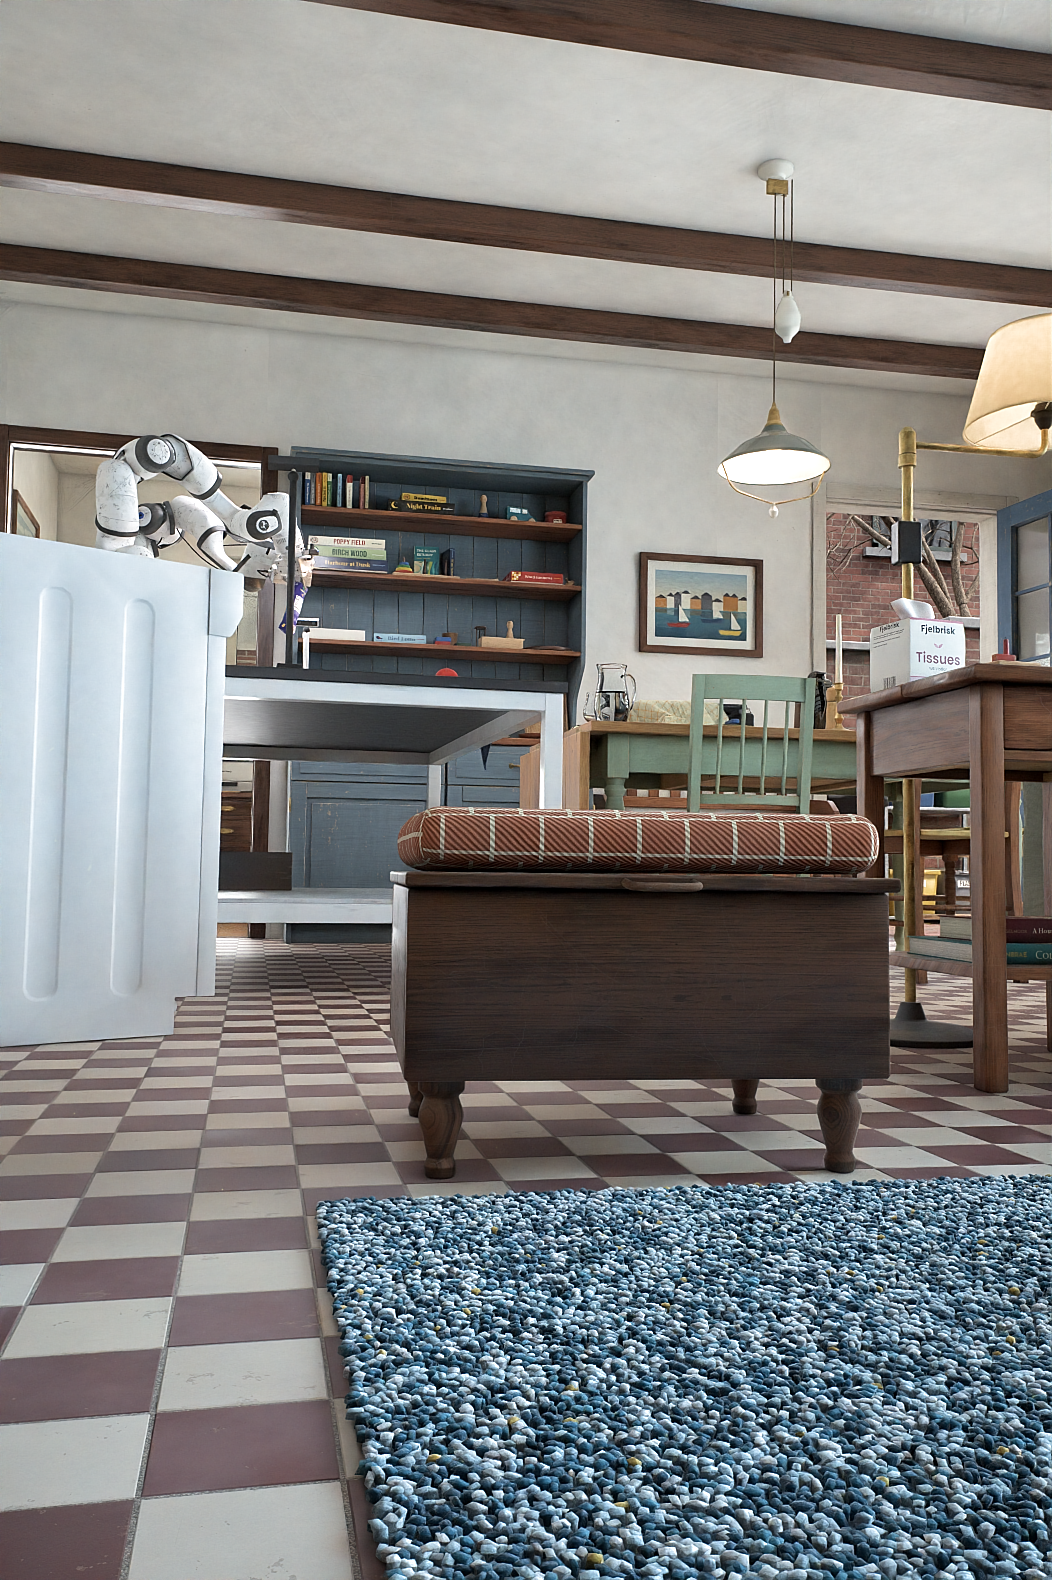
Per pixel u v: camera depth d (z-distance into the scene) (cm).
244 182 454.7
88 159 444.2
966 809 866.3
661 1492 63.5
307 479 563.5
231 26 377.5
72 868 225.5
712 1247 103.8
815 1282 95.8
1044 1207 118.5
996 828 188.4
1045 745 191.4
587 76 397.6
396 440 592.6
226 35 381.5
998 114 415.7
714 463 624.2
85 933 226.4
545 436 607.5
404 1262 98.2
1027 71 383.3
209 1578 56.5
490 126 424.3
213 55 390.8
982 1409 73.5
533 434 606.3
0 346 559.5
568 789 387.4
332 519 570.6
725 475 451.4
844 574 1400.0
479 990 127.2
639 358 610.6
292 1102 169.3
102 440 564.1
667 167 447.2
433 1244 103.0
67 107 419.0
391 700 318.2
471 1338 83.1
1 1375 78.4
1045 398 246.3
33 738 222.4
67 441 561.0
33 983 220.9
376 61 392.0
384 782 537.1
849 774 397.8
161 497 814.5
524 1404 72.5
